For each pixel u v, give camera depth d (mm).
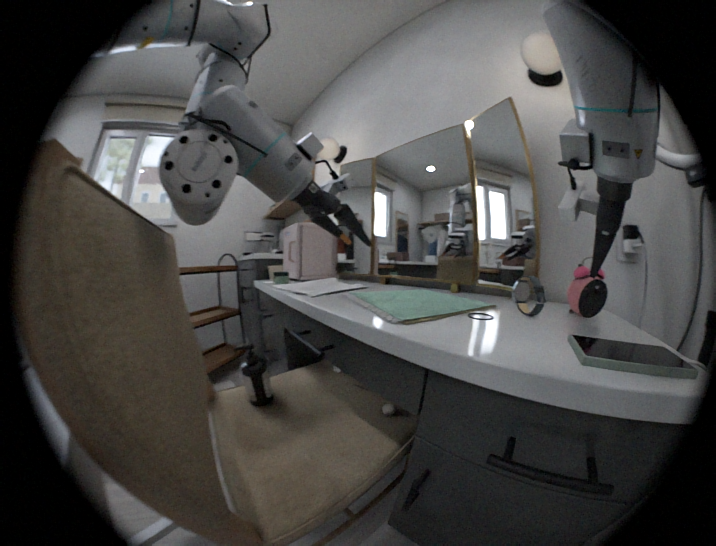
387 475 497
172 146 102
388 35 594
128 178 647
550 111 259
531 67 199
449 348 169
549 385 94
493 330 209
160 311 148
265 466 199
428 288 639
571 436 76
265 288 629
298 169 230
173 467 54
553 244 355
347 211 310
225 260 1441
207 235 1291
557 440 85
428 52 474
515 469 83
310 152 236
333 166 1058
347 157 955
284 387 446
